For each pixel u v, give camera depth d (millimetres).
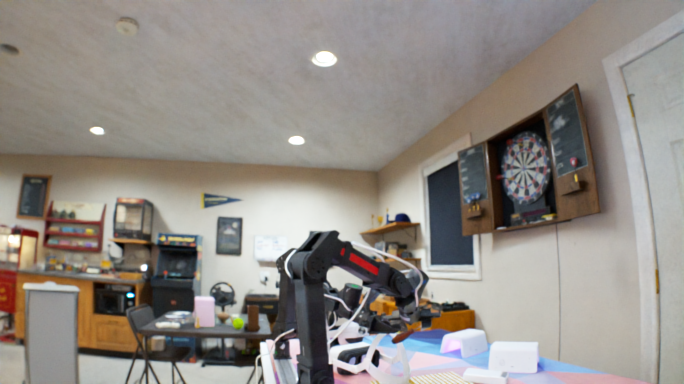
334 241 753
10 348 2715
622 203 1340
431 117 3056
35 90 2213
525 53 1978
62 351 1990
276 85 2490
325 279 741
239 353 2437
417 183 3625
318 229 4555
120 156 4057
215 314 2753
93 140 3432
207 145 3766
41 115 2671
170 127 3202
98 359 3014
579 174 1472
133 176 4106
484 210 2284
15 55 1730
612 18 1343
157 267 3613
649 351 1096
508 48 1946
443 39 1914
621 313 1280
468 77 2334
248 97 2665
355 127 3319
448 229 3009
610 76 1380
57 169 3848
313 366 685
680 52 1027
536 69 1924
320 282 736
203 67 2189
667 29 1059
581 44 1560
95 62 1976
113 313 3249
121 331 3197
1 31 1476
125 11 1548
